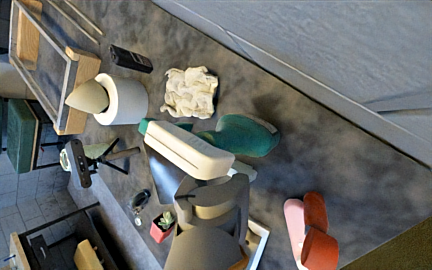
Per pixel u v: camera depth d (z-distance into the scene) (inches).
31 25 34.63
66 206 116.09
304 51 4.66
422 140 6.04
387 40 2.36
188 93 17.33
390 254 21.87
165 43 19.14
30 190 105.34
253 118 12.46
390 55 2.63
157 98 20.68
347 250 12.46
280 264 15.10
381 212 11.27
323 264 7.20
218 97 16.47
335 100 8.58
